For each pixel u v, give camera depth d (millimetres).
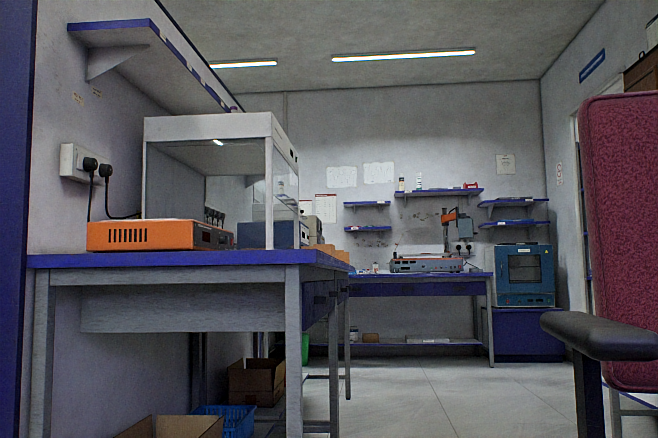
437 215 4950
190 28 3877
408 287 4243
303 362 4366
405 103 5089
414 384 3568
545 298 4391
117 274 1158
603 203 725
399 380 3713
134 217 1688
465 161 4978
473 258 4879
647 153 721
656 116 727
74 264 1144
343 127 5121
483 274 4191
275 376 2370
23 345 1141
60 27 1308
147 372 1755
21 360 1129
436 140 5024
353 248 4991
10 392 1107
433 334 4842
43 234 1220
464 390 3361
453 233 4920
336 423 2074
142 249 1166
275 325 1213
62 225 1296
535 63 4622
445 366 4258
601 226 722
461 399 3118
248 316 1221
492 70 4765
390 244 4963
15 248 1139
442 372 3998
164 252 1129
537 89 4986
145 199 1578
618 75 3394
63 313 1291
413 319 4873
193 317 1233
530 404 2969
